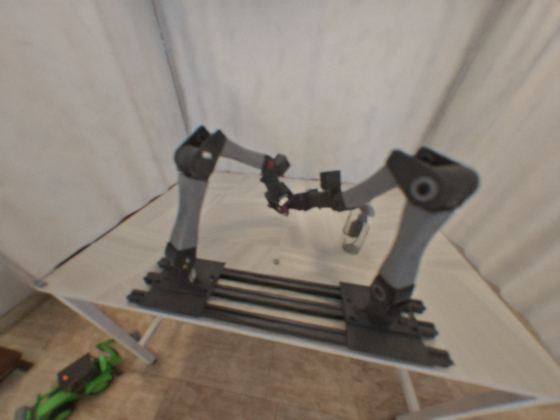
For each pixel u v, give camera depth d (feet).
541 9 1.918
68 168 2.099
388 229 2.799
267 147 3.985
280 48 2.963
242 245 2.447
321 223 2.883
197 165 1.315
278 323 1.578
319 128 3.598
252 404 3.211
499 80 2.257
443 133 3.093
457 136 2.743
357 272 2.133
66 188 2.105
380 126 3.364
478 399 1.859
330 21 2.694
